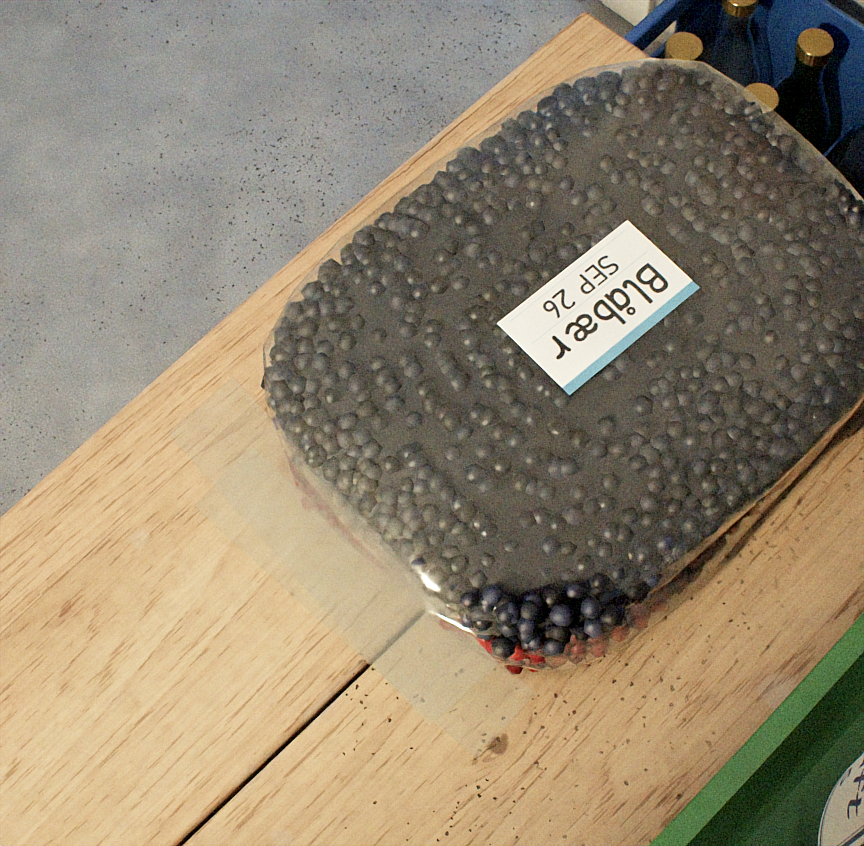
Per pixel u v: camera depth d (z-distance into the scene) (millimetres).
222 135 1704
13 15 1792
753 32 1514
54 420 1577
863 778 428
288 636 560
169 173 1688
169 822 535
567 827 527
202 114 1717
